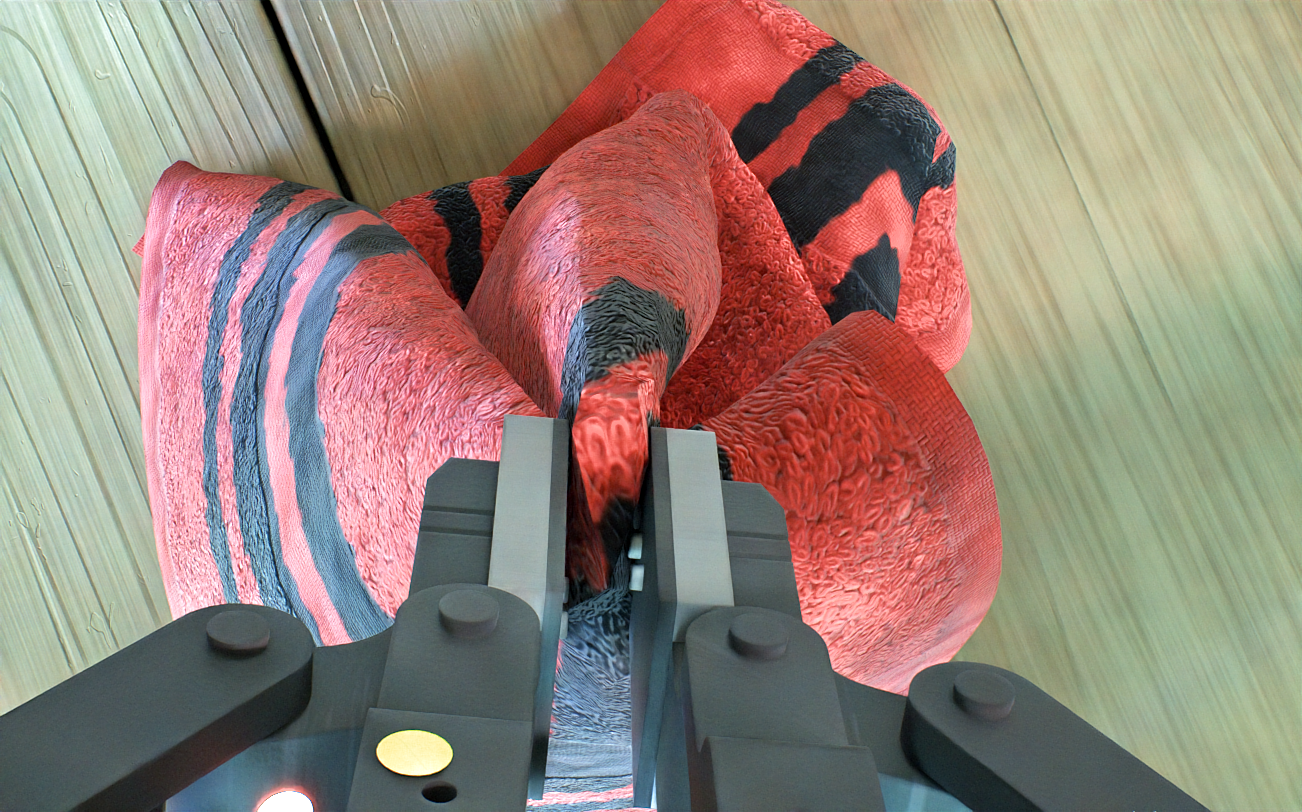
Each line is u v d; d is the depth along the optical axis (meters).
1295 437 0.439
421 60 0.443
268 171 0.439
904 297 0.426
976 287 0.440
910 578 0.242
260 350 0.323
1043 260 0.441
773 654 0.170
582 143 0.351
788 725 0.162
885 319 0.239
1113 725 0.431
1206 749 0.431
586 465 0.202
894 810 0.167
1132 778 0.160
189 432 0.352
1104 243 0.442
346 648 0.174
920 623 0.254
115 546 0.429
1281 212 0.444
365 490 0.261
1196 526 0.436
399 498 0.250
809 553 0.228
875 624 0.244
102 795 0.146
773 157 0.427
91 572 0.429
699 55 0.433
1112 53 0.447
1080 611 0.434
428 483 0.202
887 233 0.416
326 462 0.277
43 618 0.427
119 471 0.431
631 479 0.204
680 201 0.318
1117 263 0.442
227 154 0.439
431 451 0.242
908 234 0.421
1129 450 0.438
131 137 0.439
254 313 0.339
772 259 0.413
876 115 0.420
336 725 0.164
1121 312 0.441
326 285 0.308
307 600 0.287
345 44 0.442
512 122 0.442
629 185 0.316
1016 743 0.163
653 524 0.193
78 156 0.438
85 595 0.428
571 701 0.237
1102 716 0.431
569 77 0.443
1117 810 0.156
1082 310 0.441
